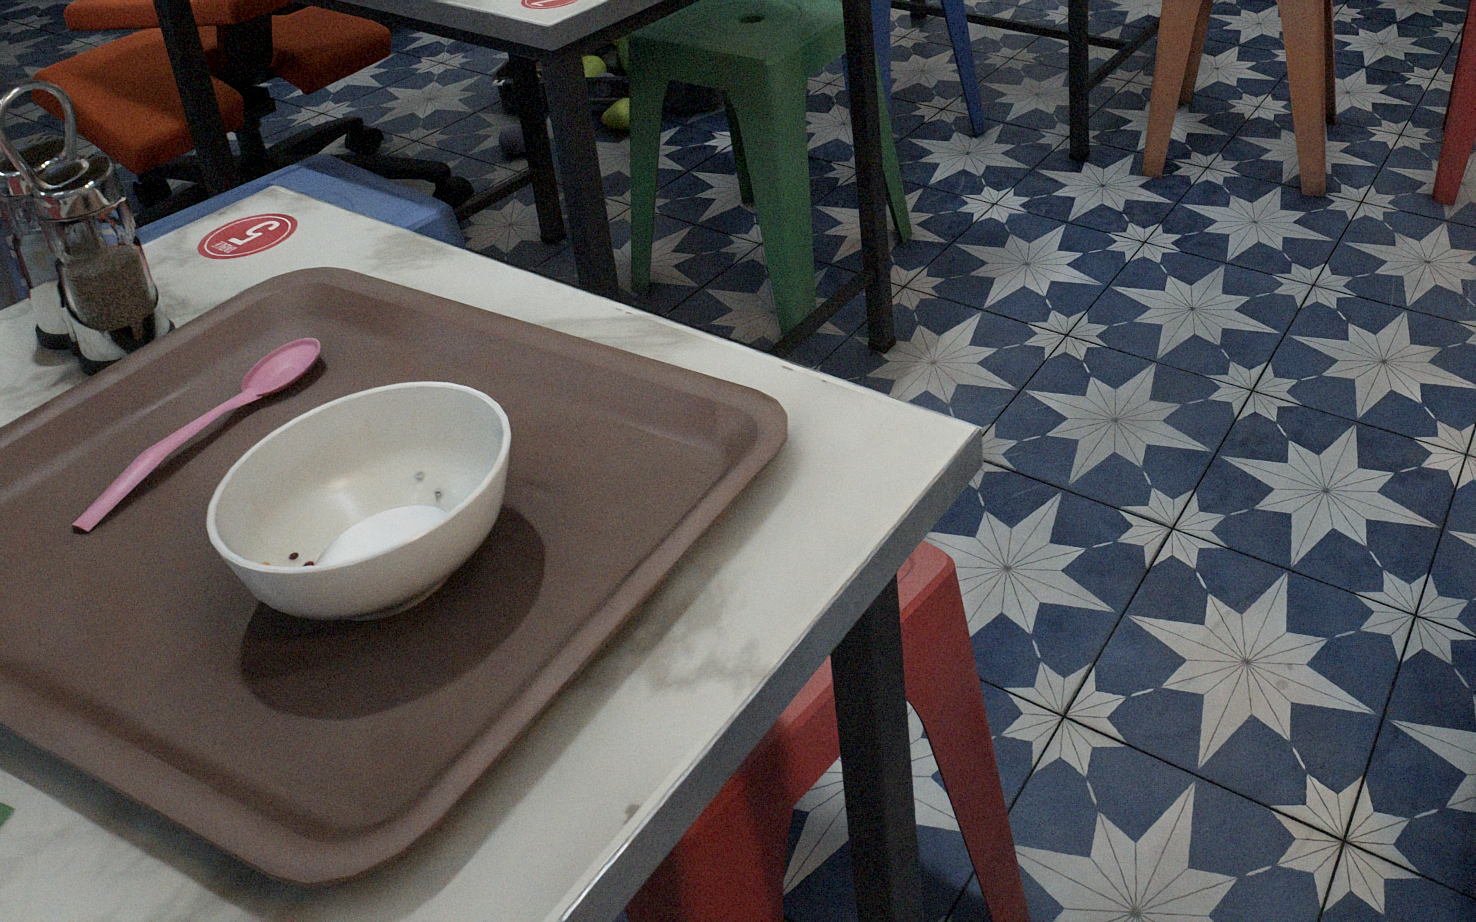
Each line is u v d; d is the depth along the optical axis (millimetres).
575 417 687
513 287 809
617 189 2436
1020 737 1334
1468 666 1406
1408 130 2610
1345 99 2750
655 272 2166
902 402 698
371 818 477
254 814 460
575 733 511
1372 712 1355
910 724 1351
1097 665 1416
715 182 2455
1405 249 2194
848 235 2267
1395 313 2021
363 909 448
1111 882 1192
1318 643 1438
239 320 753
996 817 1065
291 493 592
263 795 481
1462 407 1809
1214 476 1688
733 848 810
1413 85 2811
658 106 1981
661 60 1954
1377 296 2065
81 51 3121
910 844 760
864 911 769
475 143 2625
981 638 1452
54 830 477
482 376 721
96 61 2059
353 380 720
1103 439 1759
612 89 2722
